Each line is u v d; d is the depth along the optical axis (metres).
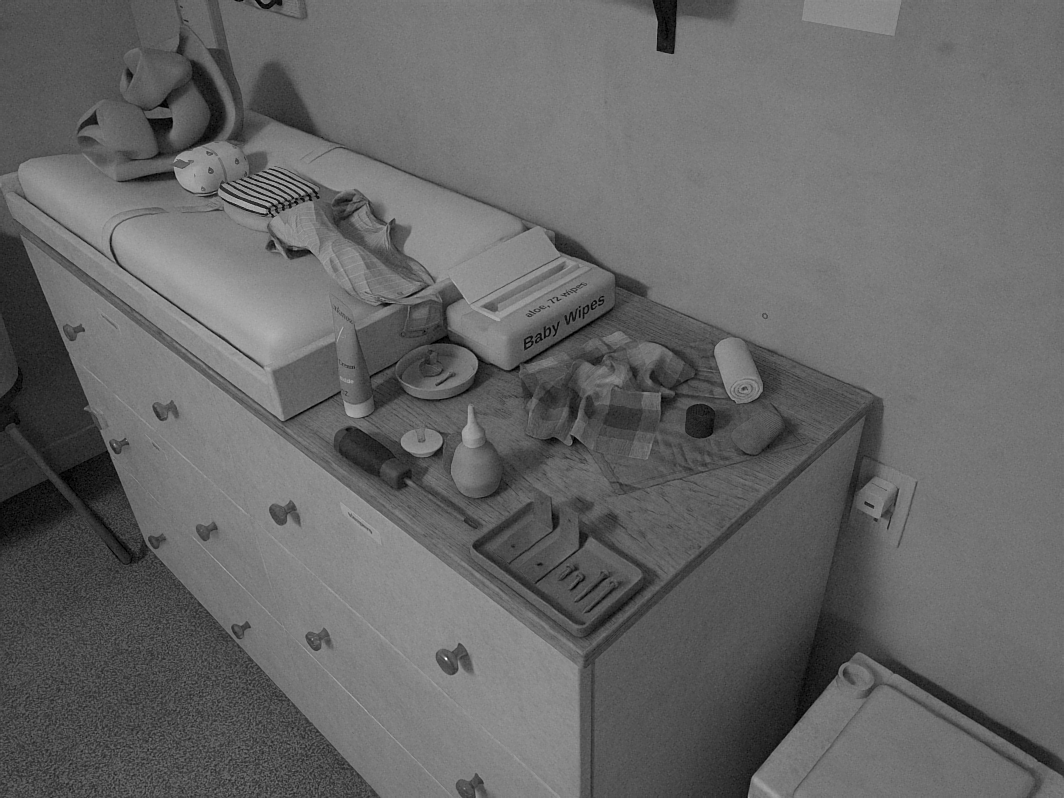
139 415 1.480
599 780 0.904
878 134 0.909
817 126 0.953
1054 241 0.834
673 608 0.862
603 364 1.061
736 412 1.008
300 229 1.151
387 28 1.397
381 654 1.133
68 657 1.853
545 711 0.856
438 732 1.109
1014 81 0.798
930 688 1.197
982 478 1.000
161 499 1.644
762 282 1.097
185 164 1.339
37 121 1.973
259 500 1.212
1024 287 0.873
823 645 1.311
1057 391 0.895
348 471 0.949
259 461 1.138
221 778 1.622
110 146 1.335
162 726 1.713
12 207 1.469
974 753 1.015
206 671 1.813
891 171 0.917
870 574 1.183
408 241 1.215
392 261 1.171
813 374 1.064
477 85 1.307
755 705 1.207
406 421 1.016
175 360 1.202
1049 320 0.870
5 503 2.245
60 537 2.140
